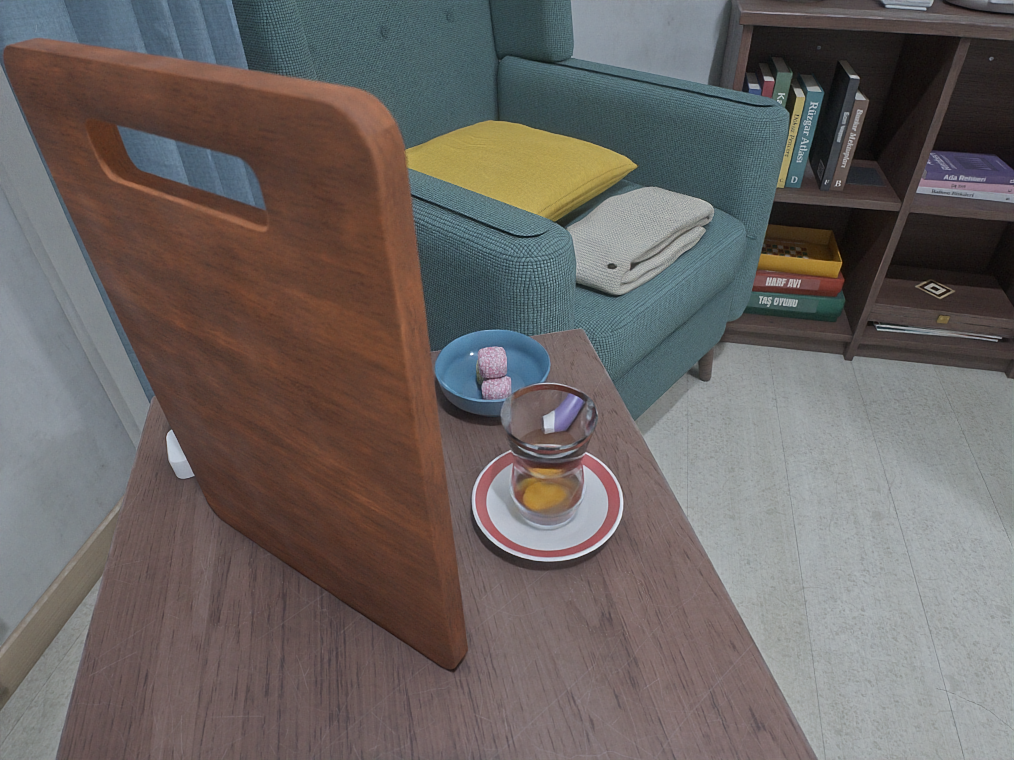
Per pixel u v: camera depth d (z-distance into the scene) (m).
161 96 0.225
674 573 0.438
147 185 0.274
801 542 1.137
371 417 0.267
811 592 1.061
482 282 0.770
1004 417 1.365
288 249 0.233
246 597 0.430
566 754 0.351
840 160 1.285
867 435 1.336
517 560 0.449
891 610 1.029
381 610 0.392
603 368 0.609
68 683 0.964
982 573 1.074
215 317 0.297
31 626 0.975
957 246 1.590
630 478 0.504
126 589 0.435
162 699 0.377
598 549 0.454
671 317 1.012
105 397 1.099
